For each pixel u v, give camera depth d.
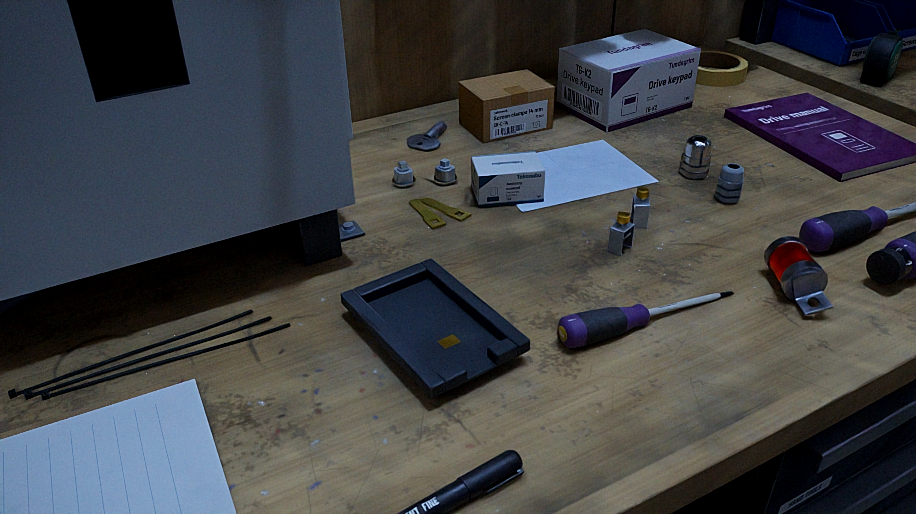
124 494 0.518
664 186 0.881
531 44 1.135
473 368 0.603
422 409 0.588
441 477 0.532
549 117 1.008
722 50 1.339
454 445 0.557
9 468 0.538
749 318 0.675
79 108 0.554
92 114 0.561
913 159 0.920
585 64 0.999
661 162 0.933
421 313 0.666
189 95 0.589
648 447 0.552
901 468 0.798
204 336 0.666
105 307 0.704
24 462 0.542
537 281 0.727
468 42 1.081
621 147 0.969
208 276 0.744
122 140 0.581
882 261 0.690
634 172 0.910
